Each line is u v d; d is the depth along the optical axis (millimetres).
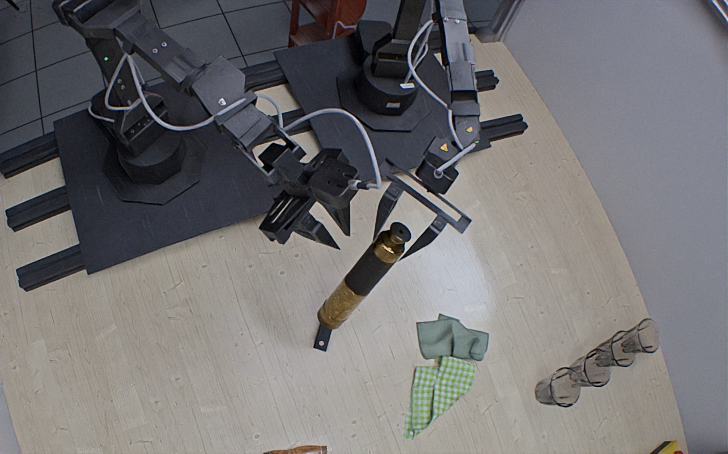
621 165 961
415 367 978
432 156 628
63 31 2127
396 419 954
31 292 999
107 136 1026
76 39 2112
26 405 944
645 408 960
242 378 968
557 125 1134
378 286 1016
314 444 941
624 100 866
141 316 992
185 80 597
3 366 961
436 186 615
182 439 938
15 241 1025
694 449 905
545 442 943
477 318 1004
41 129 1984
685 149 742
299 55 1097
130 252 974
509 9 1054
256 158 1078
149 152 935
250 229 1038
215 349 980
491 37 1169
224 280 1012
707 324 813
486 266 1032
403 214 1054
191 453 933
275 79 1098
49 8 2173
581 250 1049
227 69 597
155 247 977
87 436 934
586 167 1090
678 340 923
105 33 606
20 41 2117
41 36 2122
